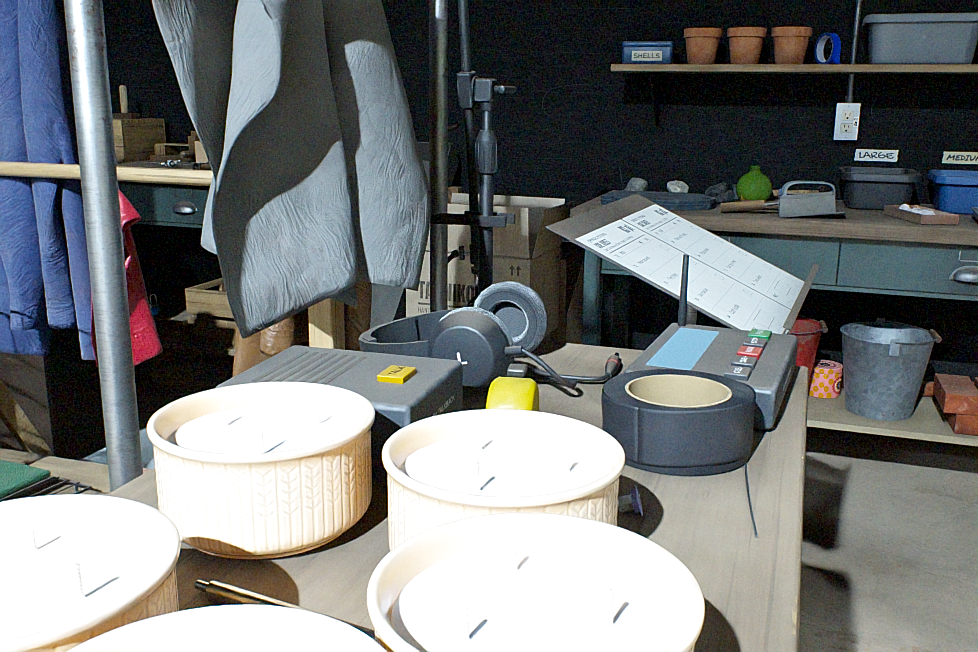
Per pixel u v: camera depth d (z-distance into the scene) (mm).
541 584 416
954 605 2114
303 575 536
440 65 1664
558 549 448
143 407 3371
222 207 1093
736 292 1263
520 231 2633
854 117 2941
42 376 2177
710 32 2893
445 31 1656
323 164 1179
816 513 2574
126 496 638
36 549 441
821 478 2811
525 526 451
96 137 881
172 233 3962
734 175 3146
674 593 399
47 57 1666
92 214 898
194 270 3968
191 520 539
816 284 2567
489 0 3286
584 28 3199
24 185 1714
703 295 1183
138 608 383
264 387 647
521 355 979
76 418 3250
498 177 3424
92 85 870
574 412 816
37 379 2163
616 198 2764
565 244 3386
